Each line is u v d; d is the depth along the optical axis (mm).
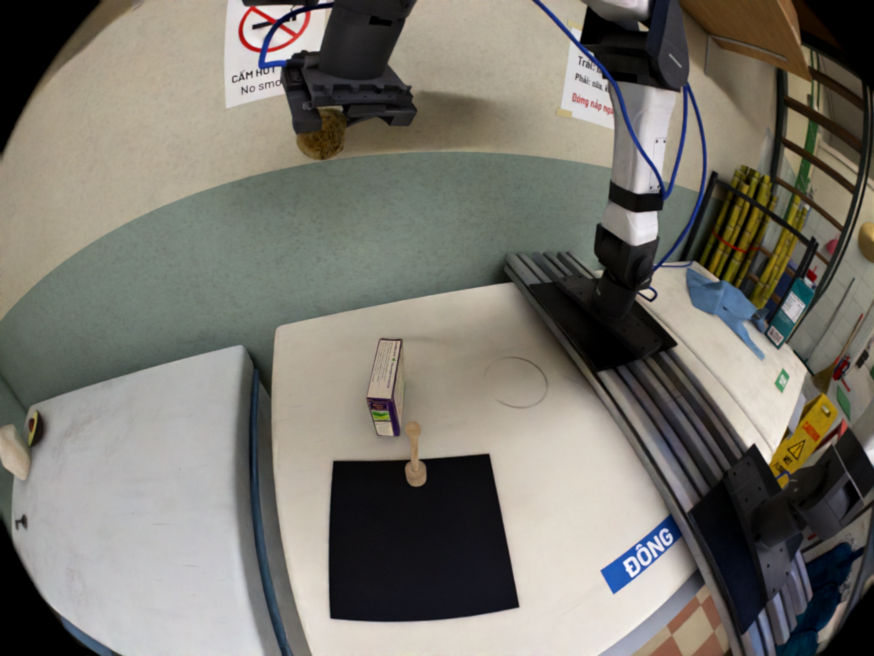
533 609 196
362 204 466
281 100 298
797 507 113
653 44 133
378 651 158
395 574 216
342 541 233
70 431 214
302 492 267
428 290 642
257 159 343
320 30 242
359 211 472
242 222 395
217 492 259
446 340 450
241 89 256
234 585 185
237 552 218
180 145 261
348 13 108
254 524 295
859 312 940
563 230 662
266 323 536
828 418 651
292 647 192
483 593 207
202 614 142
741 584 133
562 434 343
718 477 244
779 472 896
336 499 264
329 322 463
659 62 147
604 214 342
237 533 236
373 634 171
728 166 701
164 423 304
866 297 810
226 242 402
